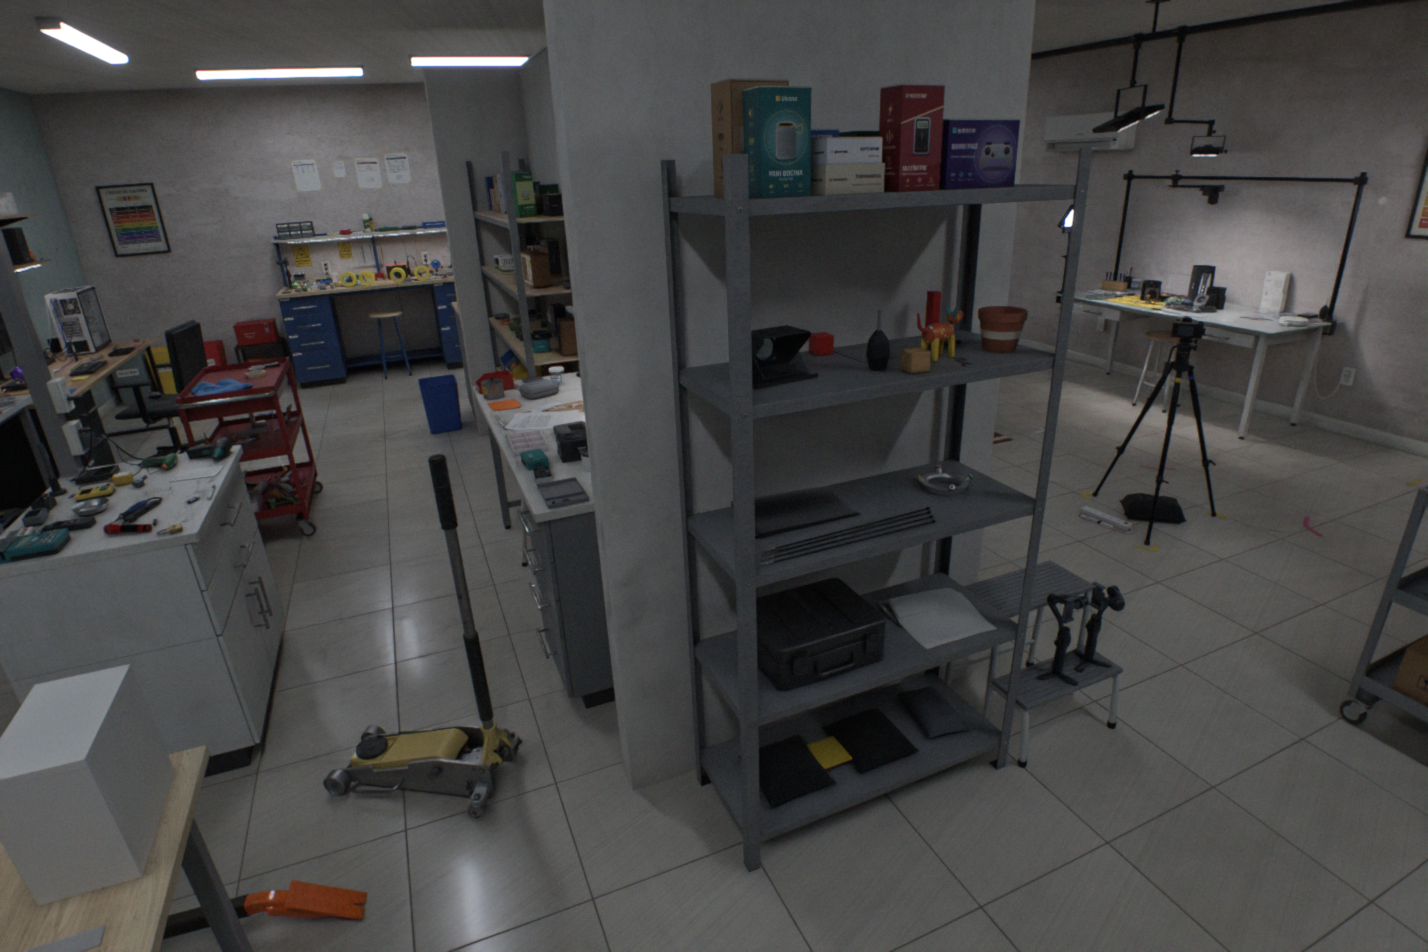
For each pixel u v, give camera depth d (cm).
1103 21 511.8
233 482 274.7
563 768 240.2
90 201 639.0
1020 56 197.7
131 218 654.9
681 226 177.0
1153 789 221.6
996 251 216.3
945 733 229.5
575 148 161.8
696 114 169.5
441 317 727.6
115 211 648.3
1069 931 181.1
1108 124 482.8
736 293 143.0
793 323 197.7
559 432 295.3
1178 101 556.3
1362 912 179.6
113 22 381.8
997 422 540.7
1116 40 472.1
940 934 182.4
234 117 661.5
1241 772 225.8
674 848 209.9
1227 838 203.5
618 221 170.8
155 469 264.7
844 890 195.3
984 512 194.4
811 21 172.5
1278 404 530.1
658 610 211.4
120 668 127.7
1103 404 571.8
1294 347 513.7
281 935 186.8
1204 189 529.8
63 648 209.3
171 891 115.4
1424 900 181.0
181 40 441.9
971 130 157.0
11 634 202.6
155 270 676.2
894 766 219.8
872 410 217.7
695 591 209.1
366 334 768.2
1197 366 584.0
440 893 198.0
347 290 684.0
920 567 247.4
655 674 218.7
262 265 710.0
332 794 231.8
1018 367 178.9
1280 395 528.7
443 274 740.2
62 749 108.6
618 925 188.1
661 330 183.8
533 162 491.9
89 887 113.2
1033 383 631.3
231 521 248.9
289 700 275.5
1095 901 188.3
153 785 127.7
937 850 205.6
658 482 197.7
